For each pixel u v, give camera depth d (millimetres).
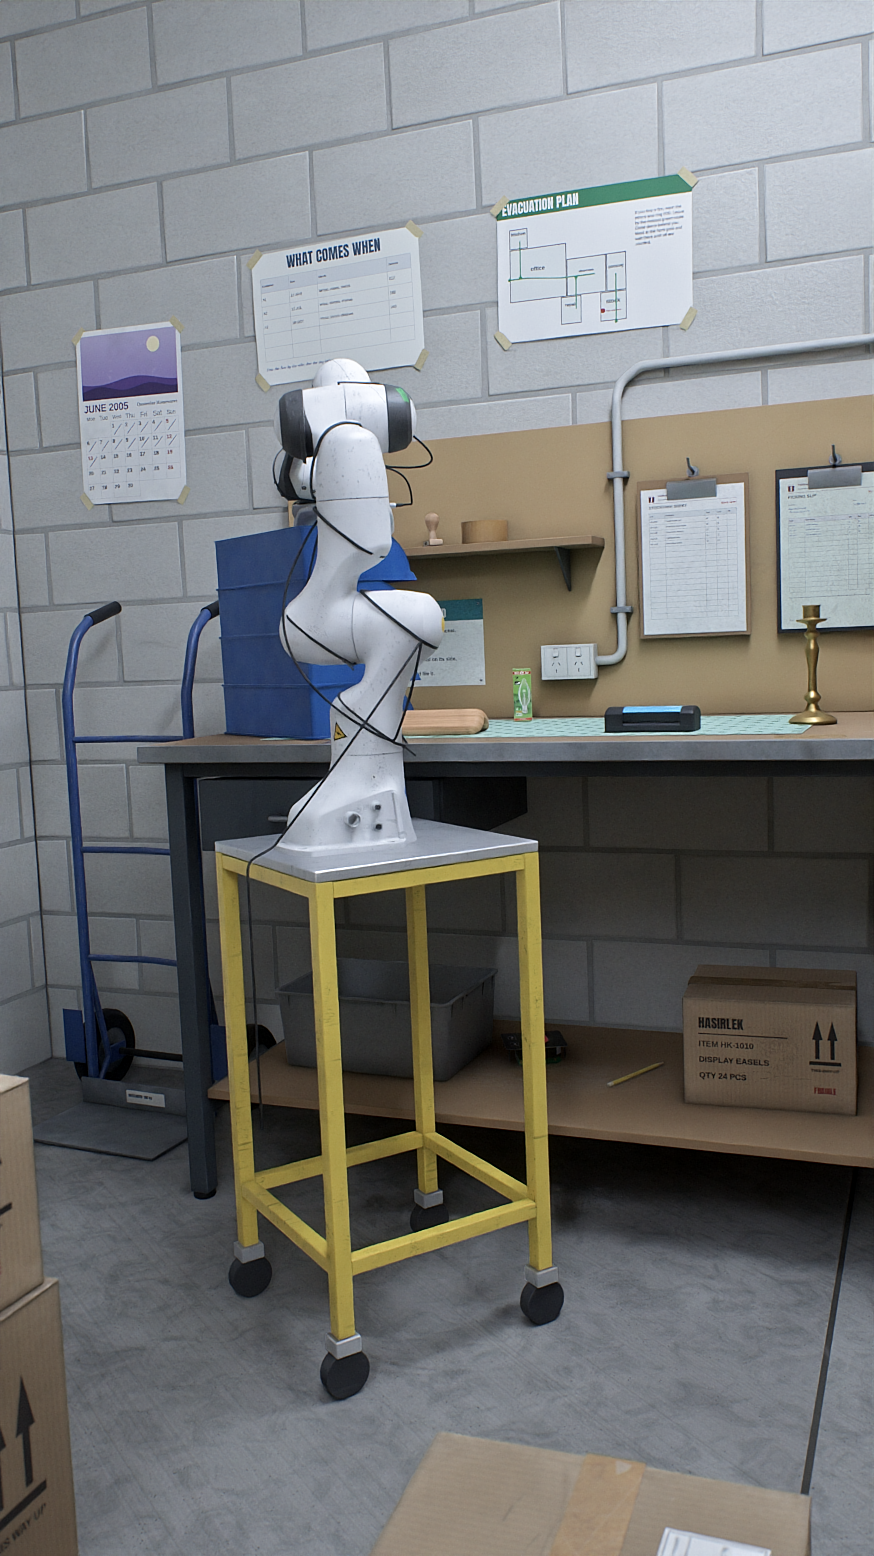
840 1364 1886
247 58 2956
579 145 2704
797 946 2722
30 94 3176
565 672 2757
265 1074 2607
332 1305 1844
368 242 2894
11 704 3327
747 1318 2021
